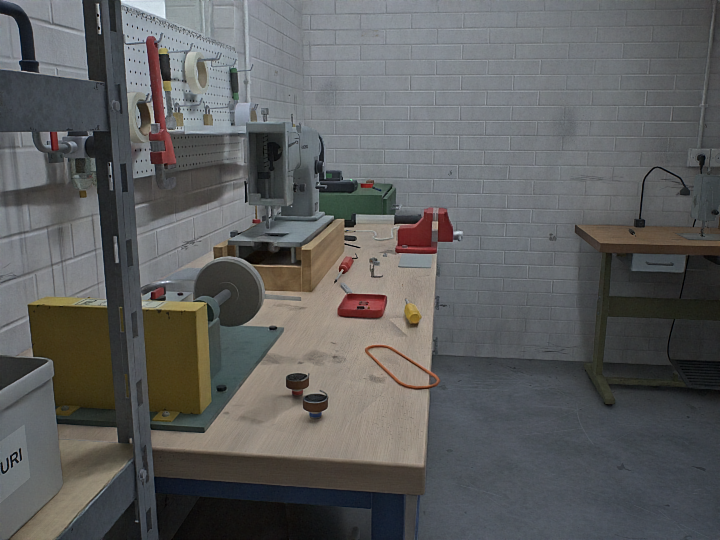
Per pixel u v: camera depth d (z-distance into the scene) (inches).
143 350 27.18
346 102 134.12
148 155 62.71
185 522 69.79
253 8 98.40
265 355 43.56
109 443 28.08
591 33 125.80
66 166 50.74
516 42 127.77
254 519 70.38
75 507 23.36
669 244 108.78
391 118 133.71
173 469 31.11
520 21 126.88
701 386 117.91
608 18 124.88
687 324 135.28
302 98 134.22
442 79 130.90
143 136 58.30
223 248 60.57
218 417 34.24
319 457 30.18
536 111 130.02
